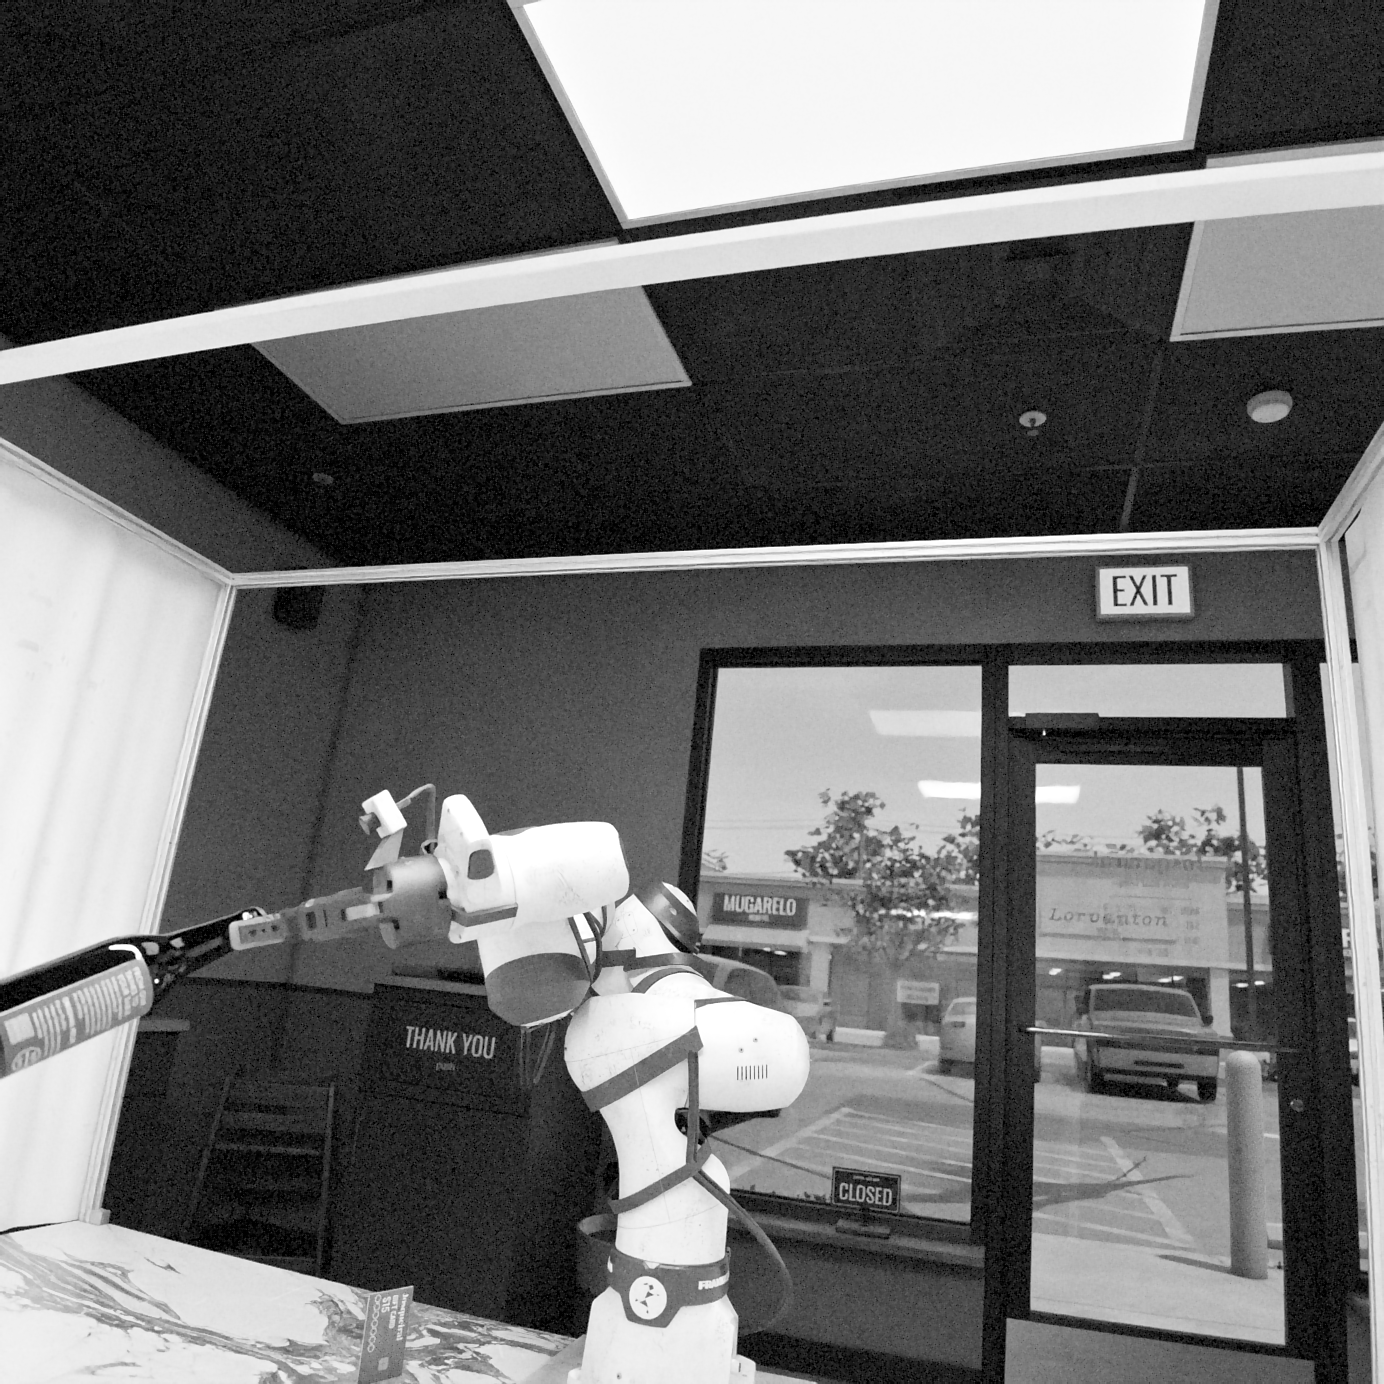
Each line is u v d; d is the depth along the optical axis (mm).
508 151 2021
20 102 1964
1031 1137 3089
